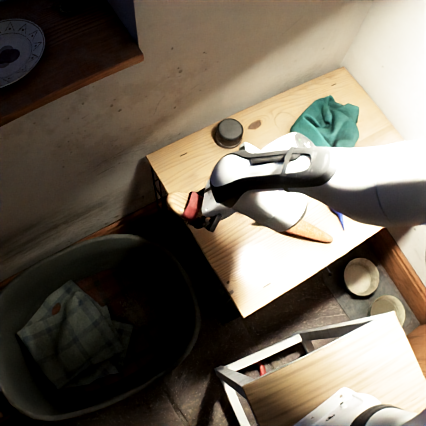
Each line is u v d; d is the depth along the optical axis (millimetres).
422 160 422
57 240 1425
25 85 743
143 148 1197
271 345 1623
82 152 1031
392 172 450
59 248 1499
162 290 1617
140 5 701
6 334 1426
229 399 1409
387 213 470
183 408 1506
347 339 833
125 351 1488
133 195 1458
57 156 981
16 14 814
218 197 659
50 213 1219
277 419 763
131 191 1418
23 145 864
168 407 1502
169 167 1185
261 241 1124
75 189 1180
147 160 1279
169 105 1068
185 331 1518
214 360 1586
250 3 860
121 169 1235
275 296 1071
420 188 421
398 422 569
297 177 535
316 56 1262
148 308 1558
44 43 755
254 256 1107
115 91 890
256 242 1122
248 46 1014
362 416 662
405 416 573
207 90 1104
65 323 1466
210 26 864
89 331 1499
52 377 1397
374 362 817
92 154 1068
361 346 829
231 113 1309
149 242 1484
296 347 1626
